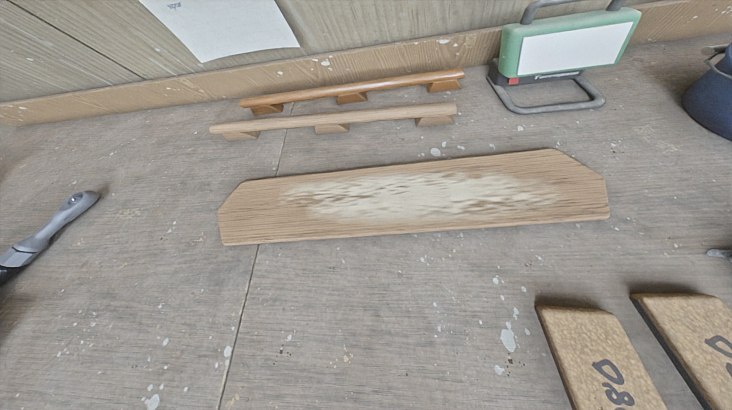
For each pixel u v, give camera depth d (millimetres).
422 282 290
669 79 425
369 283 299
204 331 296
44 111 672
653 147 349
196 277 342
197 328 300
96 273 373
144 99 631
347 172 398
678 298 227
